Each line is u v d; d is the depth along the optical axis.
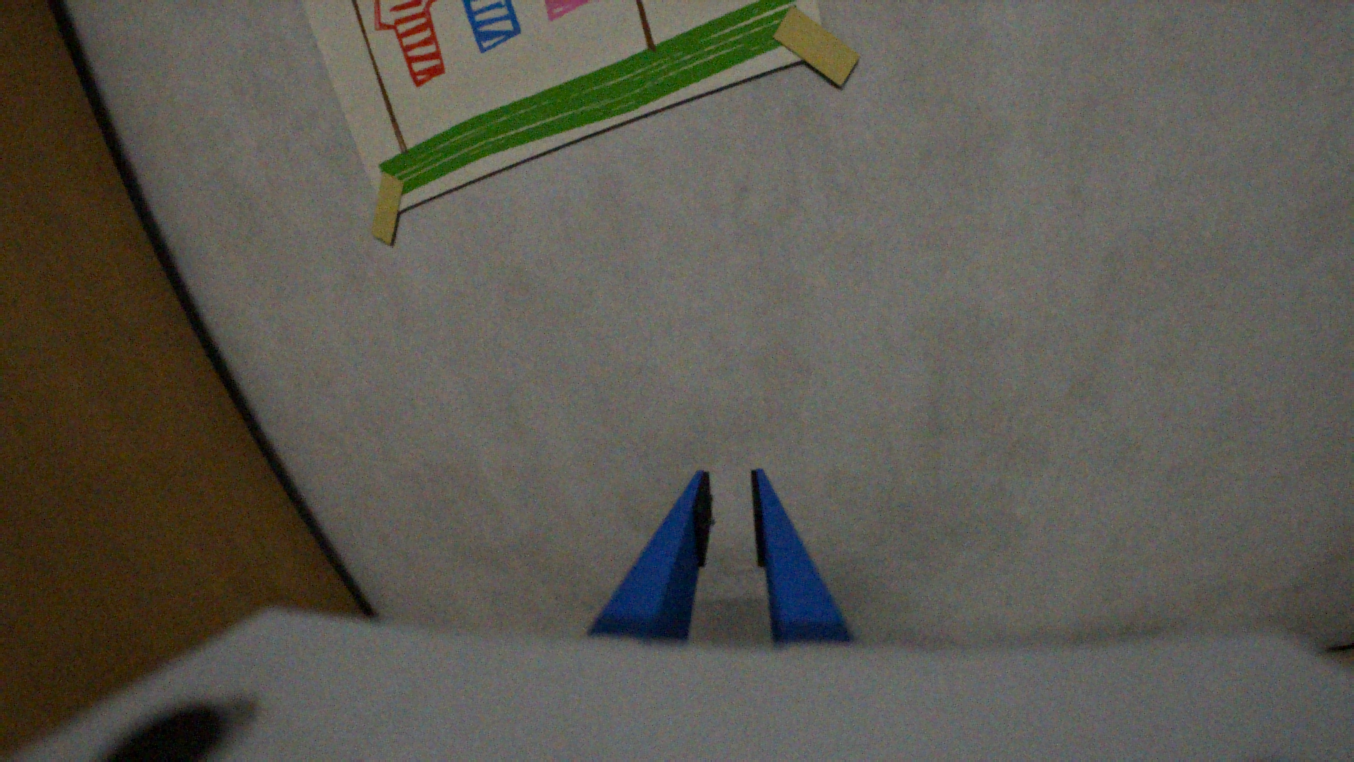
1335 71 0.168
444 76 0.225
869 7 0.191
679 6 0.200
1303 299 0.207
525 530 0.348
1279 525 0.258
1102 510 0.272
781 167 0.223
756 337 0.260
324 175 0.257
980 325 0.239
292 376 0.323
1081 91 0.191
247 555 0.318
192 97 0.248
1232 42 0.172
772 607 0.074
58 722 0.192
